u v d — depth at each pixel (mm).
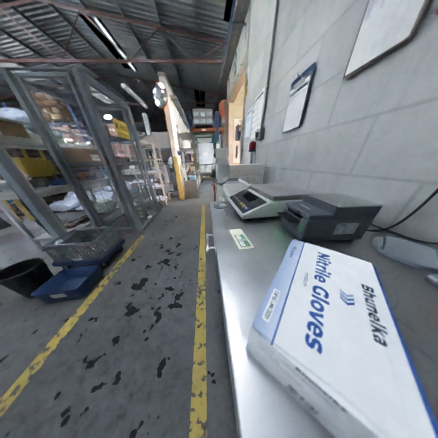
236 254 322
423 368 141
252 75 1380
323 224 323
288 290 163
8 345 823
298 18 716
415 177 354
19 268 1123
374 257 295
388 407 85
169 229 2171
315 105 648
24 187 1229
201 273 1294
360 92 463
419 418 81
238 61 1820
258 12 1158
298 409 121
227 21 4794
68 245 1220
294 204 386
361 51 438
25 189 1234
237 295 225
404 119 367
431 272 253
